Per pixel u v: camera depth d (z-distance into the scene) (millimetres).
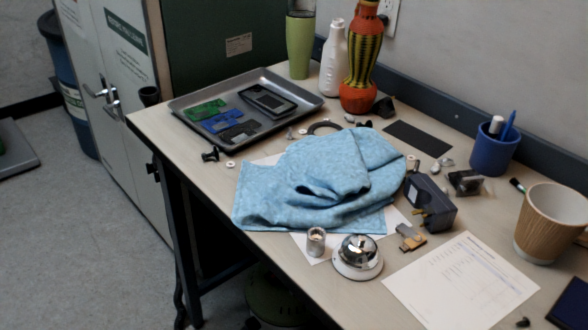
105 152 2014
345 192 773
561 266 734
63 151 2411
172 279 1776
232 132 1002
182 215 1258
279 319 1374
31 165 2251
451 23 980
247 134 999
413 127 1049
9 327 1583
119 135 1698
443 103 1047
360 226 786
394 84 1140
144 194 1759
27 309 1643
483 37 936
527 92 910
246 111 1083
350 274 696
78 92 2080
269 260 732
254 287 1426
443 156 967
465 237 778
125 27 1196
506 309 664
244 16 1238
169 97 1213
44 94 2685
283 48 1398
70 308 1654
